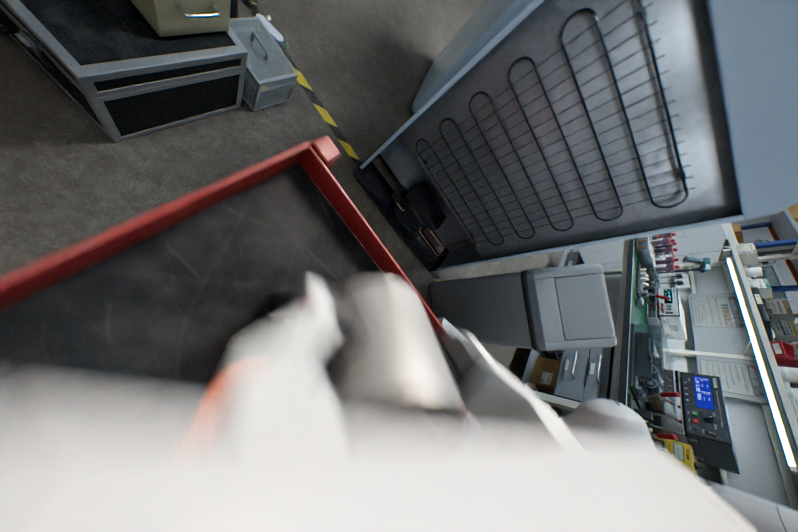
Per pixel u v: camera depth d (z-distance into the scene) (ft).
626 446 0.233
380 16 5.403
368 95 4.856
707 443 3.833
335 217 1.086
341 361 0.212
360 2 5.089
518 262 7.674
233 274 0.824
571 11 1.834
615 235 2.719
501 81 2.338
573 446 0.175
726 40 1.539
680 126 1.930
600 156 2.322
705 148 1.938
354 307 0.223
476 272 6.228
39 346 0.572
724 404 3.934
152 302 0.697
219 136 3.184
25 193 2.195
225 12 2.328
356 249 1.127
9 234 2.114
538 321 3.394
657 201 2.321
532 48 2.076
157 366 0.685
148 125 2.660
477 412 0.285
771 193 1.864
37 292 0.581
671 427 4.924
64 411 0.580
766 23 1.436
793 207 7.872
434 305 4.970
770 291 5.260
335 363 0.211
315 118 4.069
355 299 0.237
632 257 5.636
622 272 5.654
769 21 1.427
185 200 0.672
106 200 2.491
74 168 2.391
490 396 0.279
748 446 4.225
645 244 5.868
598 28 1.795
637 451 0.236
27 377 0.557
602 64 1.929
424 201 4.281
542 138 2.472
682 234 8.312
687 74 1.748
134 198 2.618
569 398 4.268
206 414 0.645
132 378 0.653
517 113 2.442
